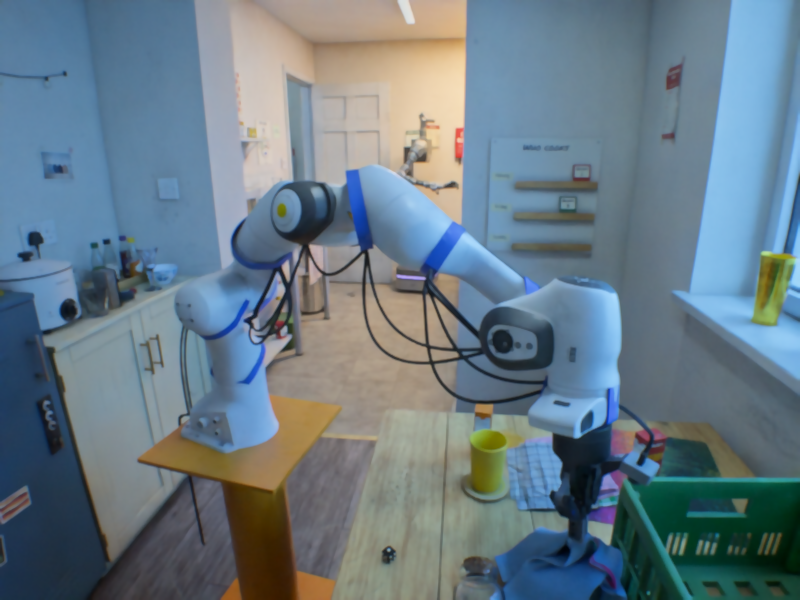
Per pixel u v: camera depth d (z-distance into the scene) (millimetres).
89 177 1833
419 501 865
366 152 4715
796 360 860
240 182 2148
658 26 1492
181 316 902
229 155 2033
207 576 1554
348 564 729
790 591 639
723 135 1152
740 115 1133
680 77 1342
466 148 1754
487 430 903
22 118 1512
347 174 744
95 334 1428
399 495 881
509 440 1047
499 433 893
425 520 819
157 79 1801
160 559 1617
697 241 1242
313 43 4599
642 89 1625
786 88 1102
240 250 895
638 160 1676
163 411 1788
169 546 1675
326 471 2099
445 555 745
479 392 2045
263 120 3503
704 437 1040
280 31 3750
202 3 1751
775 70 1093
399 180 732
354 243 860
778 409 893
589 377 567
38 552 1209
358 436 2356
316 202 734
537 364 592
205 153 1868
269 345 3070
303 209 732
